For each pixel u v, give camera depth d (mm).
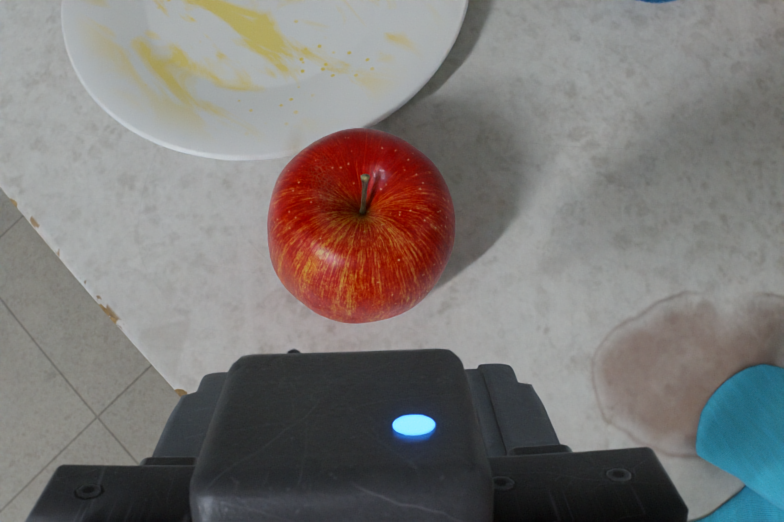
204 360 365
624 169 390
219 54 400
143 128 376
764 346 365
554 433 152
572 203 385
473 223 382
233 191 387
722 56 408
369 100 381
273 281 375
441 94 401
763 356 364
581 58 407
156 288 374
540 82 403
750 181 388
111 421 1100
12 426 1097
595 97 401
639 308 371
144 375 1119
